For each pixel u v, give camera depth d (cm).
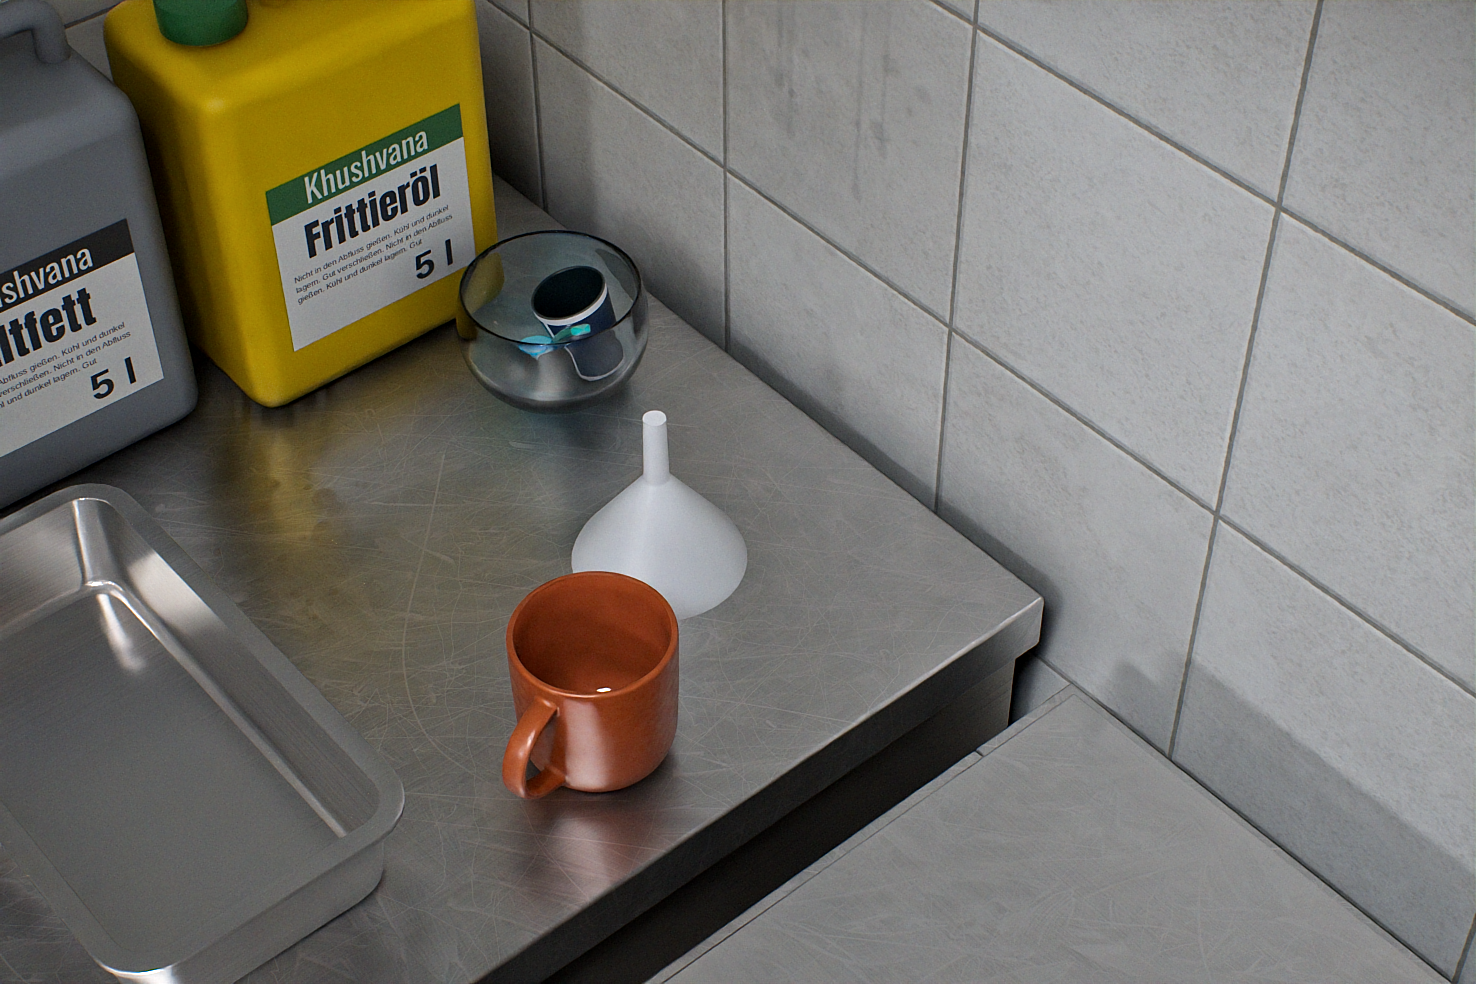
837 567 138.4
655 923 130.3
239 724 129.6
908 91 128.0
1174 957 112.0
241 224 137.2
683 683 132.0
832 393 148.5
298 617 135.8
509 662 122.0
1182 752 136.8
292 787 126.5
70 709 130.5
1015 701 148.5
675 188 151.9
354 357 148.9
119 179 133.3
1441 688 116.9
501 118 166.1
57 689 131.6
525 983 121.5
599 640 128.7
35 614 135.4
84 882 122.2
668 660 121.2
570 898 121.7
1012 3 118.1
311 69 134.4
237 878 122.3
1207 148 112.0
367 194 142.0
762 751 128.5
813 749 128.6
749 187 144.9
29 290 133.3
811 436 146.4
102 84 132.1
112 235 135.0
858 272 139.9
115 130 131.4
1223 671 130.1
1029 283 127.5
